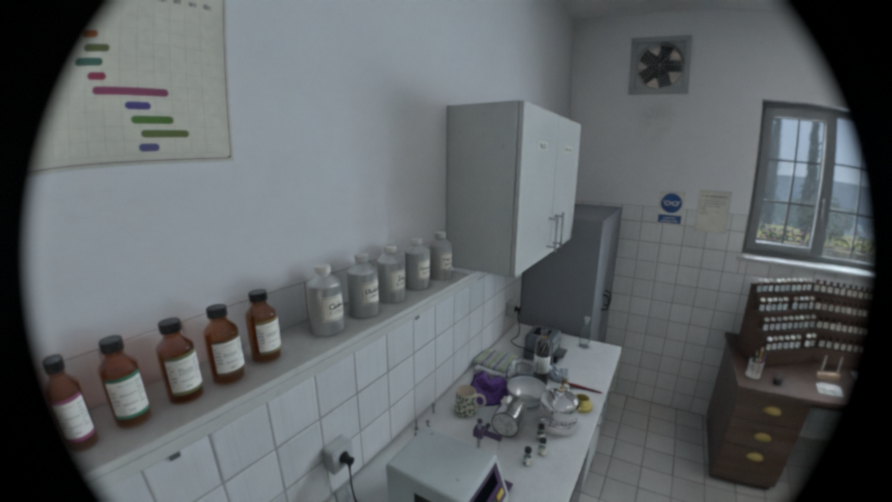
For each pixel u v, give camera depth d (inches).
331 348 29.98
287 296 34.77
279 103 31.07
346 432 44.46
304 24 31.66
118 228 22.10
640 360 115.00
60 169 18.44
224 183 28.10
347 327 35.15
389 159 44.40
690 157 96.41
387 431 51.94
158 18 21.58
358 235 41.73
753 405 73.95
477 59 58.94
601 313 99.95
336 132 36.98
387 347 49.34
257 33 28.12
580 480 51.70
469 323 70.30
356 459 46.74
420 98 47.82
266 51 29.12
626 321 114.96
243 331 31.25
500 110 49.09
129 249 22.86
